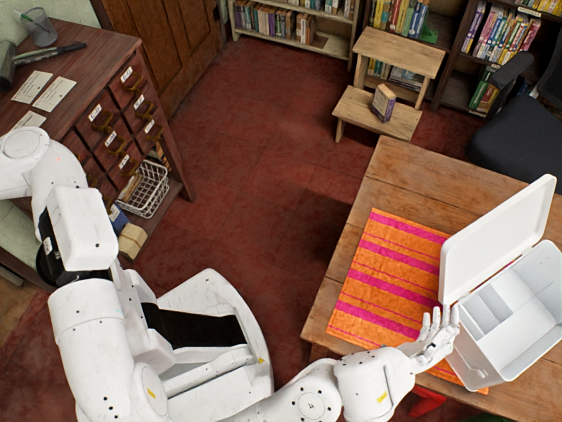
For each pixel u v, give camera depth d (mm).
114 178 1406
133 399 538
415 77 2261
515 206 851
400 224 1186
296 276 1903
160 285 1906
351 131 2291
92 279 593
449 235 1163
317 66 2546
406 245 1154
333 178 2148
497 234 875
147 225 1855
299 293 1864
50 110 1140
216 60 2608
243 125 2340
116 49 1253
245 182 2157
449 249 769
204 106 2422
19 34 1292
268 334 1781
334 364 676
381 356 622
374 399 587
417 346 700
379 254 1145
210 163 2223
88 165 1257
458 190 1237
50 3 1359
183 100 2452
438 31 2042
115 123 1315
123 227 1794
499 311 991
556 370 972
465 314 952
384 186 1253
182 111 2410
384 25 2026
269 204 2089
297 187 2130
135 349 836
